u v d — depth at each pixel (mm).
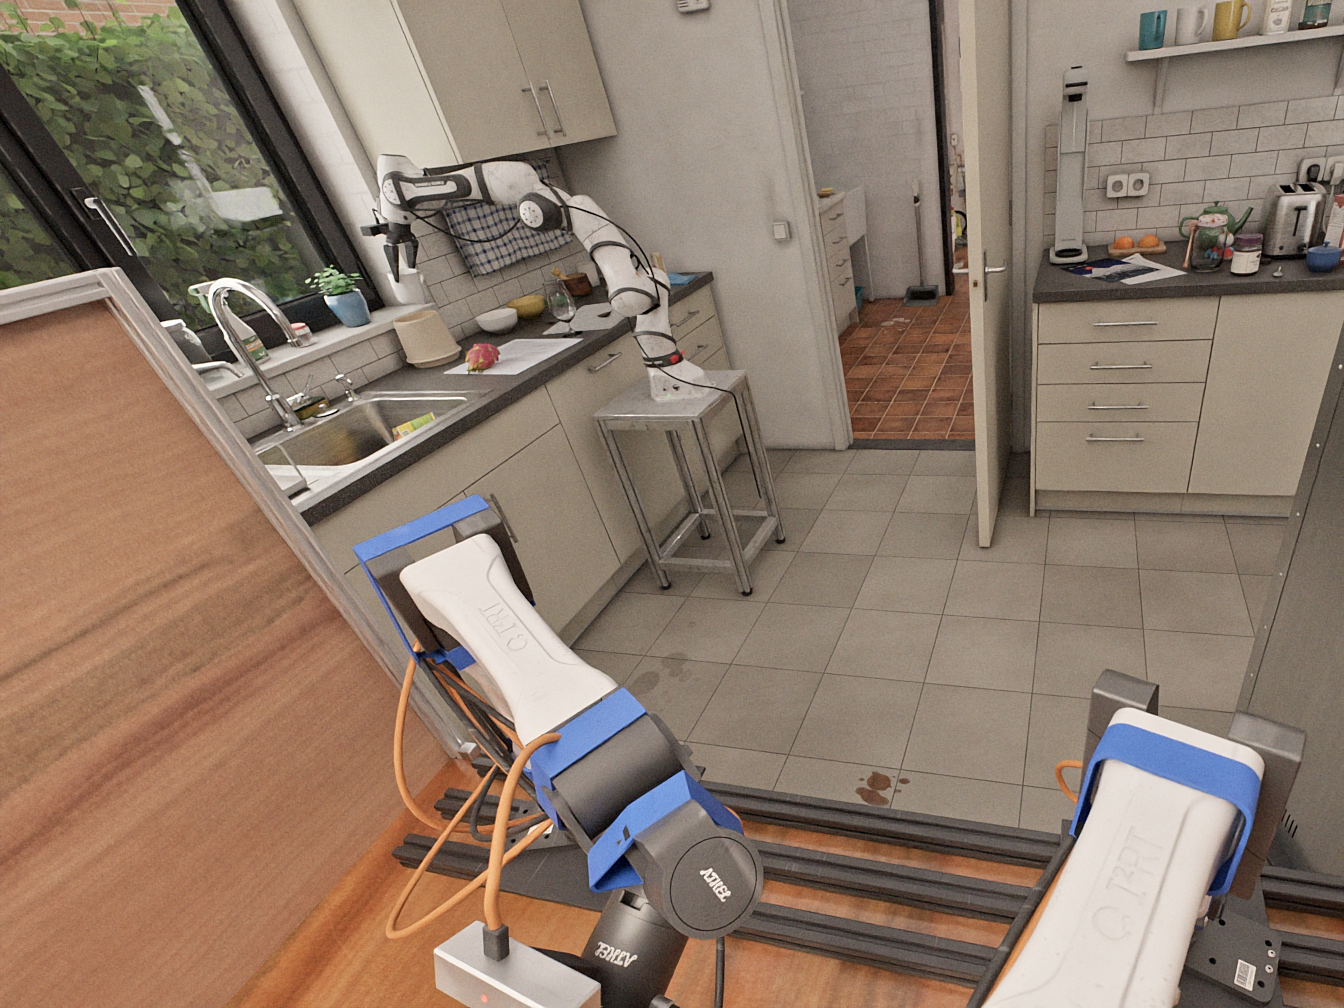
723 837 386
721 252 3064
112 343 619
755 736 2025
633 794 432
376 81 2047
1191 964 624
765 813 828
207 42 1937
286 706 775
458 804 881
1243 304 2178
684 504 3142
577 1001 328
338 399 2123
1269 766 295
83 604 611
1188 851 258
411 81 2024
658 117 2791
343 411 2022
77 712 611
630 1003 401
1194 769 286
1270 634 1373
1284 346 2223
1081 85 2171
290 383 2011
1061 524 2759
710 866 379
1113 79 2381
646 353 2226
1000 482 2937
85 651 614
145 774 659
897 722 2011
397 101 2068
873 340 4923
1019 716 1981
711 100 2709
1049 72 2410
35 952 594
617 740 433
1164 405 2427
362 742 862
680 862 372
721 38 2576
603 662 2370
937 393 4000
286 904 787
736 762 1954
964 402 3852
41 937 597
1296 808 1374
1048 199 2639
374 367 2248
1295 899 683
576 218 2010
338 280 2168
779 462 3486
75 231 1694
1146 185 2503
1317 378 2258
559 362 2209
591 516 2441
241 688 732
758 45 2562
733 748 1997
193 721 693
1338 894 676
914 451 3425
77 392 599
